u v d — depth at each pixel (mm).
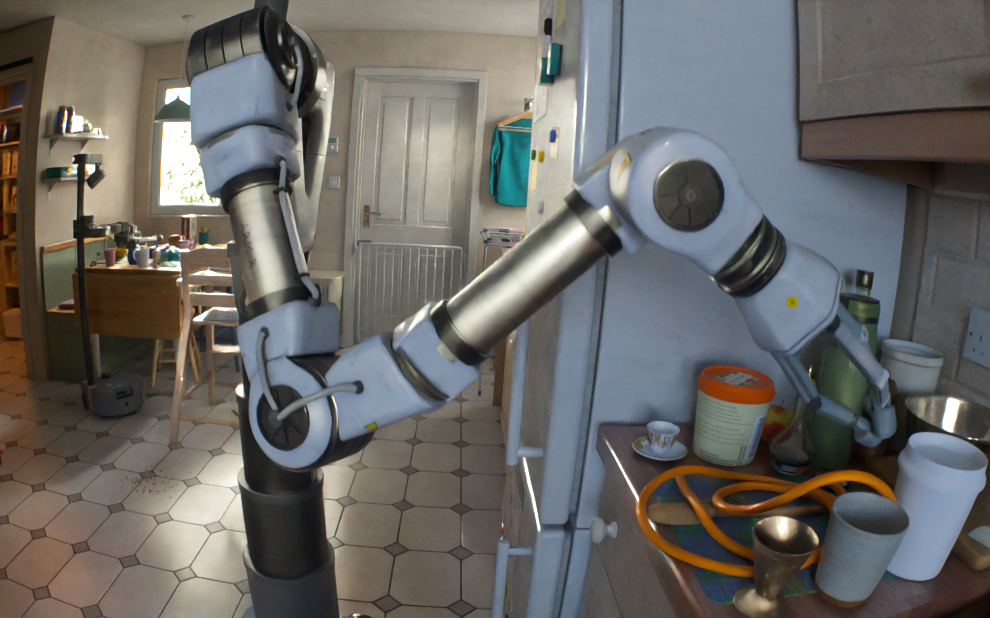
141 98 3950
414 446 2864
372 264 4442
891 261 885
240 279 763
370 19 3662
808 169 845
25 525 1638
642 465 751
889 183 853
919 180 795
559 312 899
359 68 4004
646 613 632
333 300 4063
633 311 885
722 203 346
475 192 4246
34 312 2957
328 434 481
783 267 371
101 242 3675
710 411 750
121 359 3551
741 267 369
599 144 828
